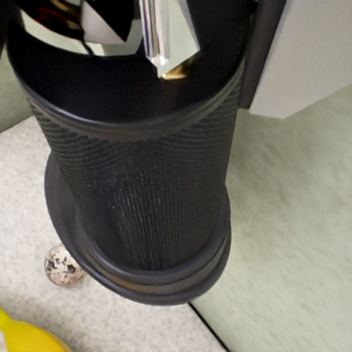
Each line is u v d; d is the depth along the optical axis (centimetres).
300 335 21.8
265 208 18.2
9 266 32.6
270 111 7.7
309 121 13.7
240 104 7.8
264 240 19.7
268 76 6.3
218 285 26.7
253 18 7.5
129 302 32.1
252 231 20.1
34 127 37.5
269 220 18.5
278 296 21.4
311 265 17.8
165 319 31.8
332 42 5.0
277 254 19.4
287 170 15.8
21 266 32.6
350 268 15.9
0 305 31.4
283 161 15.7
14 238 33.4
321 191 15.0
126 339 31.0
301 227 17.0
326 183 14.6
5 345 28.3
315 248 17.0
